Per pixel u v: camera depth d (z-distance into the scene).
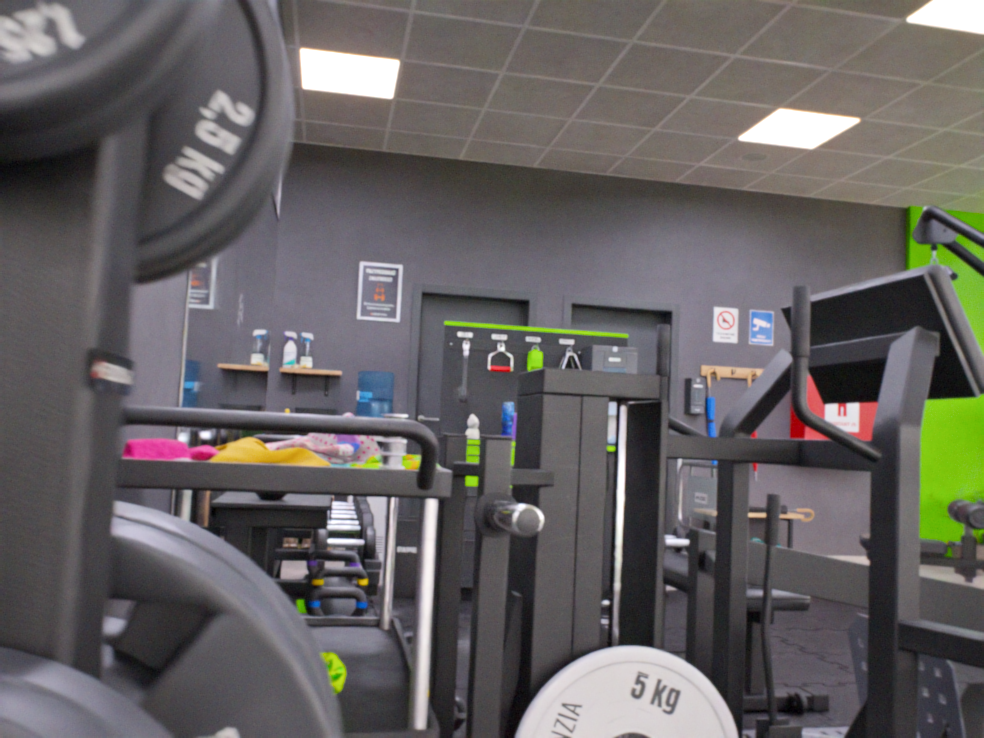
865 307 1.867
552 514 1.636
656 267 7.049
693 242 7.125
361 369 6.552
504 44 4.787
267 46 0.433
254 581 0.453
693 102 5.466
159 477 1.150
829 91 5.195
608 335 5.573
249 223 0.469
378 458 1.462
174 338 2.043
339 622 1.891
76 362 0.331
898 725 1.500
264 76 0.435
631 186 7.057
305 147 6.587
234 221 0.441
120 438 0.381
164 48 0.292
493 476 1.489
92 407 0.335
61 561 0.325
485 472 1.486
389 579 1.888
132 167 0.372
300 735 0.413
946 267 4.419
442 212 6.751
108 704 0.292
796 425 7.075
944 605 2.568
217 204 0.428
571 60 4.948
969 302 7.514
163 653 0.442
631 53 4.821
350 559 2.815
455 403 5.363
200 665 0.405
